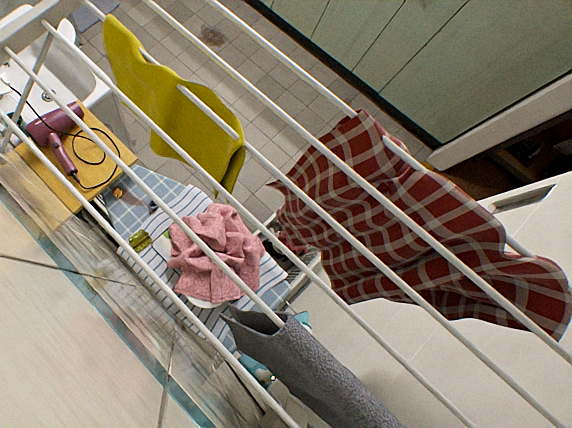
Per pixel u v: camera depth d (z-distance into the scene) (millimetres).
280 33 2096
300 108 1963
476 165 1865
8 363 102
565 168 1707
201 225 832
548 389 382
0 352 103
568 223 565
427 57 1535
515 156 1744
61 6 332
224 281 802
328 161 363
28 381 103
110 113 1130
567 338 411
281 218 597
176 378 296
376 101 1964
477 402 436
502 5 1216
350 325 885
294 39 2084
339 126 344
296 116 1950
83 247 475
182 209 914
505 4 1208
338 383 241
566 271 491
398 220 340
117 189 917
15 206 300
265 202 1821
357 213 382
